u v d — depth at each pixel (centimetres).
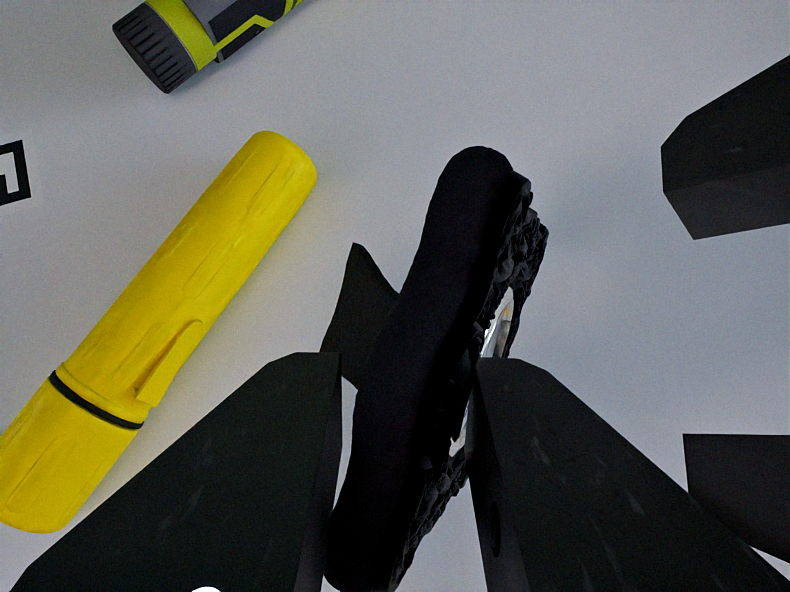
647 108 30.2
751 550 7.4
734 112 10.0
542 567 7.0
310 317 27.6
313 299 27.8
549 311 27.6
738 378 26.8
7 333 27.4
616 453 9.2
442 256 9.7
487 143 29.7
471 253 9.7
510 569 7.8
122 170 29.5
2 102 30.5
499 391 10.8
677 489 8.4
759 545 8.0
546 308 27.6
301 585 7.3
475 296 9.8
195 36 27.2
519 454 9.1
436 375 9.1
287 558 7.1
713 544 7.4
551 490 8.3
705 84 30.5
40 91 30.6
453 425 10.9
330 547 10.2
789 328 27.3
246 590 6.6
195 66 28.5
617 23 31.5
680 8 31.7
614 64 30.8
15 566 25.0
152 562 7.0
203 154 29.7
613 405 26.5
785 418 26.3
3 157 29.7
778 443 8.2
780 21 31.5
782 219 11.0
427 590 24.7
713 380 26.8
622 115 30.1
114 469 25.9
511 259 11.2
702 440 8.9
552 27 31.4
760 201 10.4
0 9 31.9
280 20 31.6
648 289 27.8
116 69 30.9
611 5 31.8
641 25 31.4
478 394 11.1
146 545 7.3
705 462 8.8
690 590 6.8
